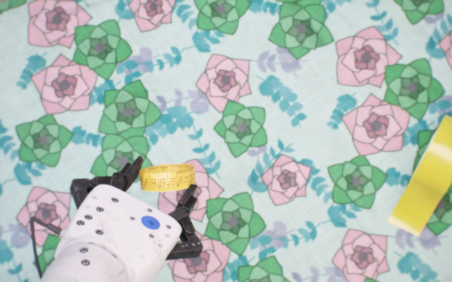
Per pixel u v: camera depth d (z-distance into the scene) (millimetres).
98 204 1285
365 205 1586
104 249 1218
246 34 1627
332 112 1606
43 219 1602
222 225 1591
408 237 1577
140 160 1369
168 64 1626
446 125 1515
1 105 1628
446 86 1605
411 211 1573
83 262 1196
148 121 1616
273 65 1619
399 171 1591
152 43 1631
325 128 1604
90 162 1611
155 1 1640
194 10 1635
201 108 1615
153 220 1292
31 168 1613
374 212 1584
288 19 1628
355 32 1621
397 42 1616
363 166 1594
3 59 1637
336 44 1620
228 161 1603
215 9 1634
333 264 1577
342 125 1603
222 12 1633
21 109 1626
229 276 1580
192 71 1623
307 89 1612
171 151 1608
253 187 1596
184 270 1584
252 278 1579
